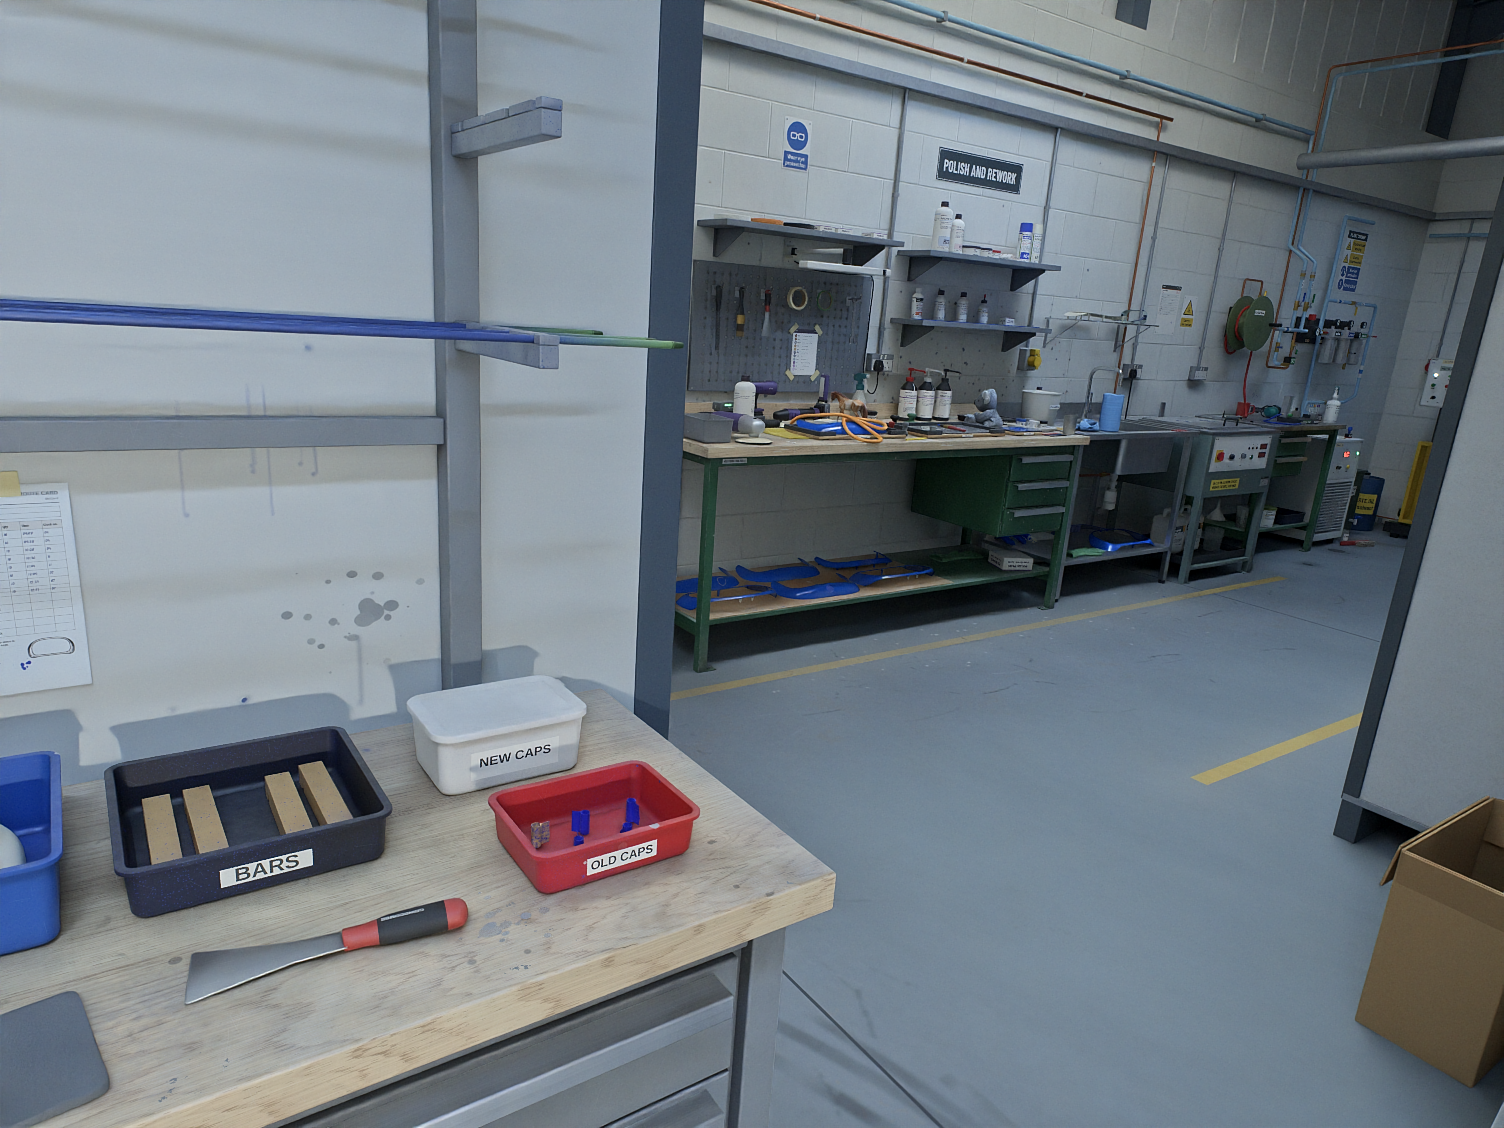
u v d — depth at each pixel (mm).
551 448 1228
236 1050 656
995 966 2204
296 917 794
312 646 1123
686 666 3873
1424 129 7542
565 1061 783
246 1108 635
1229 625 4966
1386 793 2790
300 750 1005
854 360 4755
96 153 898
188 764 947
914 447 4122
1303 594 5689
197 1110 616
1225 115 5910
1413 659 2698
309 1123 702
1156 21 5523
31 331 904
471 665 1194
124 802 920
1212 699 3931
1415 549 2659
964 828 2791
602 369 1240
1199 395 6537
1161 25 5556
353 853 861
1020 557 4948
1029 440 4537
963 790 3016
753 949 918
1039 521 4788
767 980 939
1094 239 5527
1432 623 2652
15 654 959
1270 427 6146
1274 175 6279
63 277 907
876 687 3798
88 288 920
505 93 1087
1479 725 2587
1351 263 7208
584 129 1147
